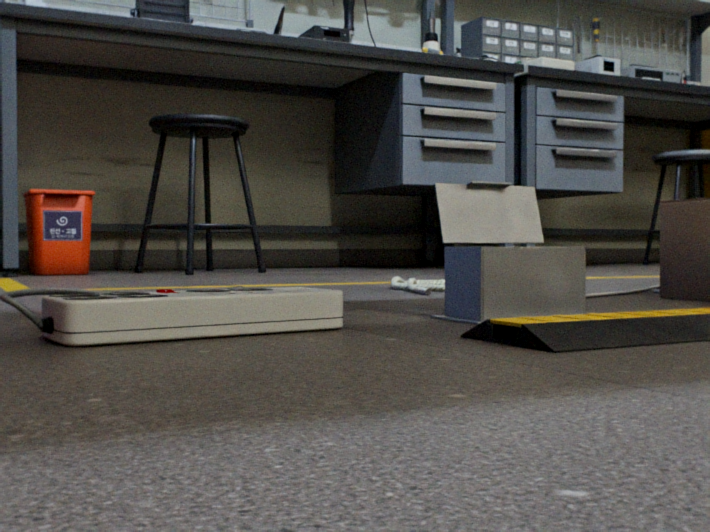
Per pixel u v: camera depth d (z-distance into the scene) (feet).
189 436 1.221
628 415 1.369
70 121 9.802
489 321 2.435
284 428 1.274
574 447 1.151
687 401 1.492
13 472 1.027
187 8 9.425
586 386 1.653
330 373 1.826
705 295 4.206
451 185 3.303
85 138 9.881
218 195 10.622
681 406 1.445
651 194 13.952
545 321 2.346
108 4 9.795
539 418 1.346
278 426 1.288
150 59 9.355
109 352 2.193
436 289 5.101
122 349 2.257
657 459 1.086
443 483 0.977
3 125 7.581
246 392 1.589
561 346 2.202
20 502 0.906
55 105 9.723
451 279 3.173
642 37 13.783
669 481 0.984
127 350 2.235
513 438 1.206
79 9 9.537
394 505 0.894
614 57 13.292
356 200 11.498
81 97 9.851
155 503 0.902
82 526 0.828
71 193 8.026
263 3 10.833
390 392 1.587
